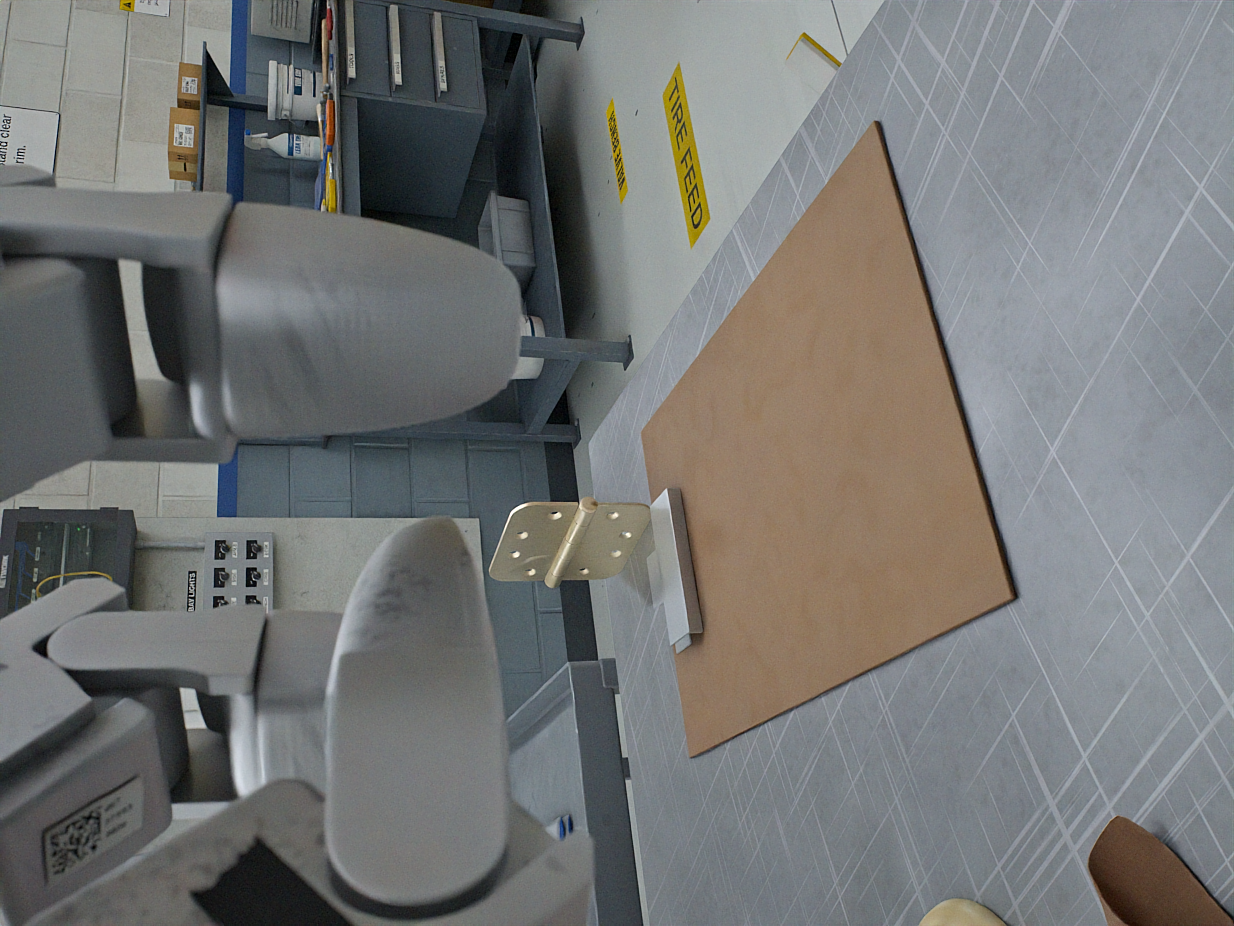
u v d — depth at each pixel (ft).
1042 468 1.252
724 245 2.088
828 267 1.699
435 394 0.384
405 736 0.291
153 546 10.570
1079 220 1.205
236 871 0.248
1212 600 1.031
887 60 1.572
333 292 0.354
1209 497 1.036
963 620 1.367
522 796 4.065
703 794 2.128
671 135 10.078
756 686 1.902
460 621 0.338
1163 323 1.092
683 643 2.204
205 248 0.340
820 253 1.723
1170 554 1.078
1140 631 1.112
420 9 12.130
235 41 13.809
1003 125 1.329
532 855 0.275
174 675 0.434
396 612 0.343
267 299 0.349
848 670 1.619
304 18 13.532
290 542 11.152
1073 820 1.195
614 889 2.968
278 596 10.872
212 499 11.161
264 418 0.371
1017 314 1.298
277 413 0.370
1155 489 1.098
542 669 11.528
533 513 2.313
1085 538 1.187
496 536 12.009
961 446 1.378
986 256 1.354
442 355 0.376
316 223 0.373
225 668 0.435
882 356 1.551
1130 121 1.138
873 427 1.569
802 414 1.767
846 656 1.625
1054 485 1.233
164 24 13.561
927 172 1.474
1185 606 1.060
